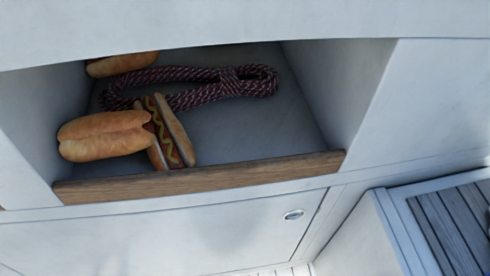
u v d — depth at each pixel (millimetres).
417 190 510
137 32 223
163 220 472
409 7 240
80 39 218
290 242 659
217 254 641
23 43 209
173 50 663
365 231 519
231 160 462
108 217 440
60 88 424
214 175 393
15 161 310
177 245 565
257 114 529
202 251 612
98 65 532
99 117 390
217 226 521
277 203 488
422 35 267
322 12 235
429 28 261
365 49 331
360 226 538
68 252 529
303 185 456
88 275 652
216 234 549
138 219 458
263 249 665
